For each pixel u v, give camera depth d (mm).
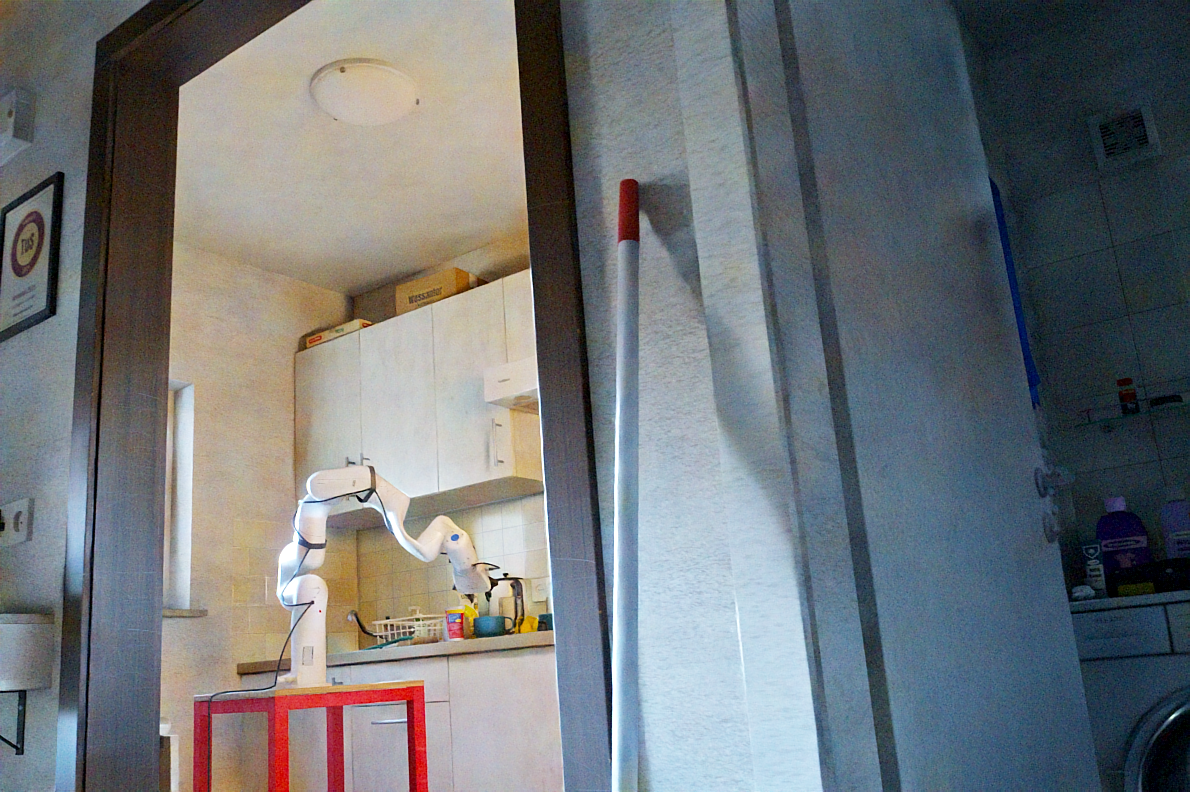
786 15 1283
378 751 3306
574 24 1269
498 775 3007
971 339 1605
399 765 3243
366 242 4094
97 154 1922
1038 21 2952
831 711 945
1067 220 2879
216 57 1980
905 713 1093
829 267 1193
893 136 1509
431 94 3098
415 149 3411
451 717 3149
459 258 4293
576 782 1067
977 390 1570
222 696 2742
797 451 1005
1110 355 2755
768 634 968
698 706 1016
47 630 1750
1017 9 2888
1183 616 2062
